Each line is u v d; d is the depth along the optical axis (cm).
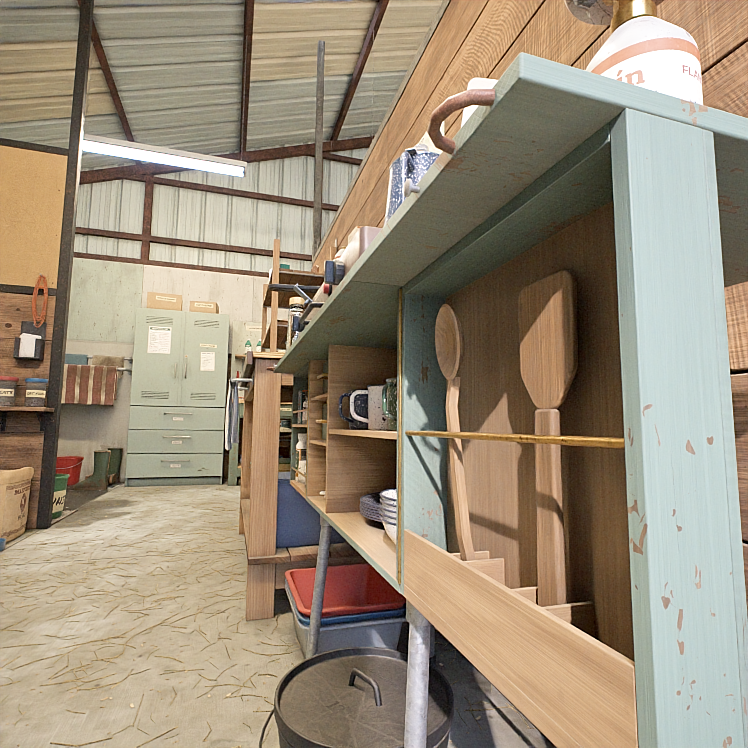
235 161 379.2
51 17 338.6
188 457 473.0
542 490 34.4
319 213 411.7
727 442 24.3
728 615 23.2
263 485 153.4
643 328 23.3
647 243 24.0
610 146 26.0
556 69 23.2
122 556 218.3
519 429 41.4
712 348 24.6
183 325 483.4
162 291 526.1
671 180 24.9
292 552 156.1
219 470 480.7
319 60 426.1
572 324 32.7
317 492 117.3
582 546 33.5
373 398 79.2
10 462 271.1
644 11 41.4
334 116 565.8
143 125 480.9
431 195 34.1
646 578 22.1
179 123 494.0
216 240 555.5
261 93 486.1
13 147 287.3
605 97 24.0
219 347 492.6
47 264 286.8
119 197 530.5
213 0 364.2
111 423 497.1
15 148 287.7
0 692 107.5
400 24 449.0
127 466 455.5
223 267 554.9
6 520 239.2
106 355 502.0
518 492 41.2
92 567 201.1
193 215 550.8
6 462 270.5
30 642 132.0
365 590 153.1
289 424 349.4
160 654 126.0
